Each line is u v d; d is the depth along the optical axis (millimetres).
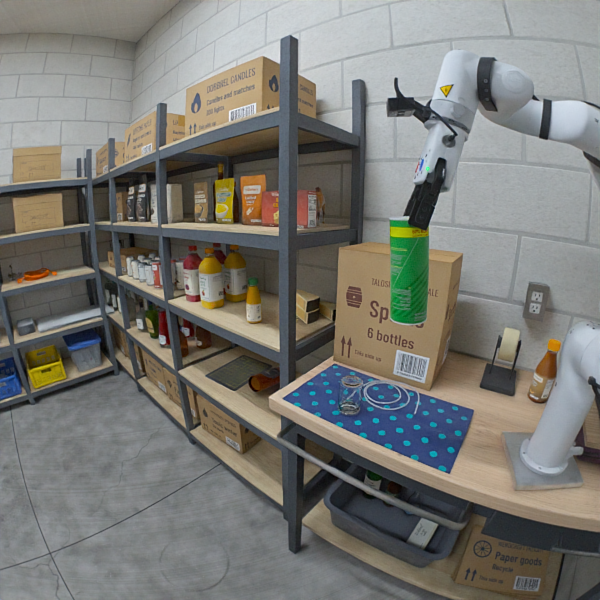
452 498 520
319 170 1231
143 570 828
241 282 1398
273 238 872
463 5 674
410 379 817
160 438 1686
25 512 887
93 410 1852
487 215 853
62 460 1337
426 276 472
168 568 869
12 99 1487
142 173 1892
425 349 773
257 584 853
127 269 1874
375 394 778
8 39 1195
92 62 1917
